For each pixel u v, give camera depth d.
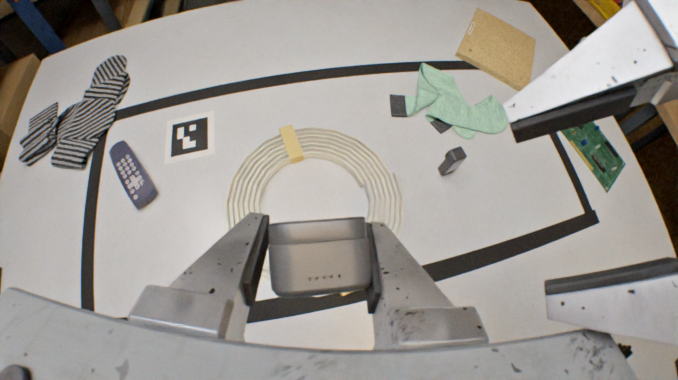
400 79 0.578
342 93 0.551
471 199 0.486
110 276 0.387
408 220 0.464
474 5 0.736
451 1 0.728
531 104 0.056
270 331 0.385
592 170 0.539
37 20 0.558
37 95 0.512
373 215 0.451
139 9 1.111
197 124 0.502
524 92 0.057
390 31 0.639
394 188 0.463
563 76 0.051
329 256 0.077
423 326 0.059
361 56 0.596
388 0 0.695
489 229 0.468
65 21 1.088
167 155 0.475
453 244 0.454
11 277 0.354
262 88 0.543
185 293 0.059
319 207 0.461
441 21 0.678
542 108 0.054
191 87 0.535
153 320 0.051
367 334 0.393
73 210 0.419
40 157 0.445
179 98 0.523
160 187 0.451
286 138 0.482
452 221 0.468
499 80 0.611
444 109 0.541
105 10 0.775
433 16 0.684
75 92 0.519
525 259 0.451
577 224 0.485
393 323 0.060
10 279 0.352
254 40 0.596
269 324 0.388
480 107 0.558
